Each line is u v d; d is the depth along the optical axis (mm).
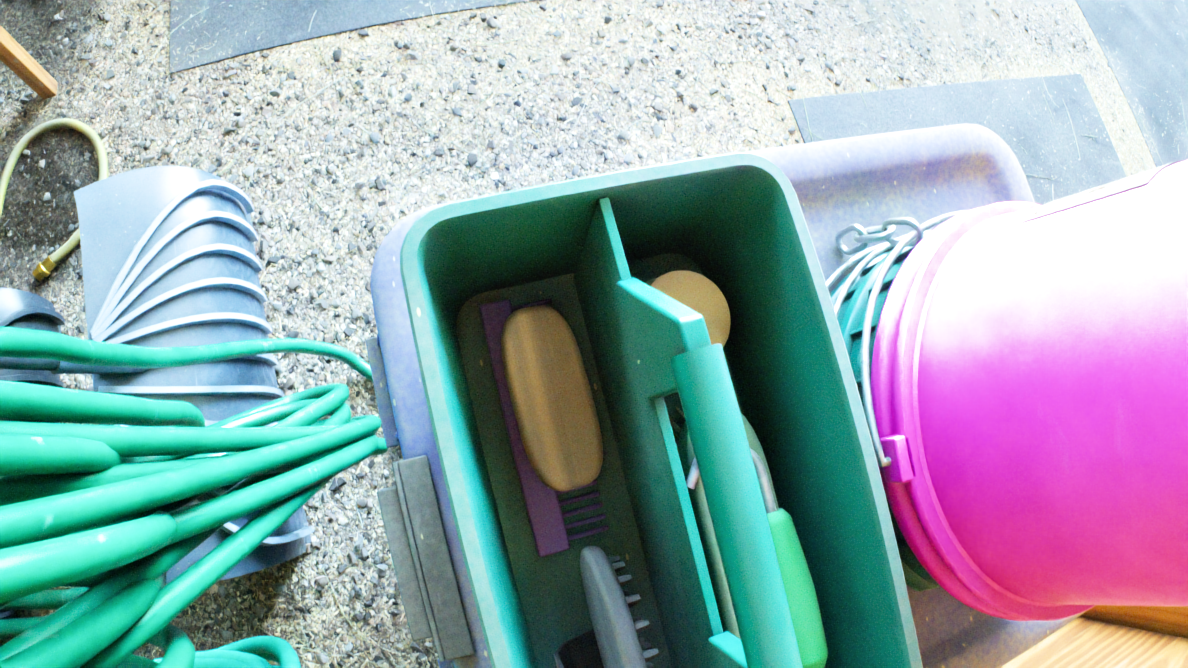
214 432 506
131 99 1191
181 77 1218
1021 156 1489
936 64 1518
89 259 817
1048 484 242
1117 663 519
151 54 1222
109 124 1171
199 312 889
